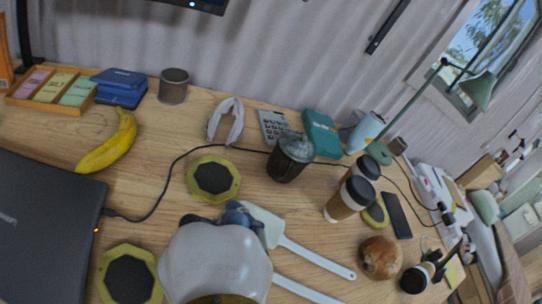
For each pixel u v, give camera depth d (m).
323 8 0.428
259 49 0.485
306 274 0.304
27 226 0.098
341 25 0.469
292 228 0.355
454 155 1.271
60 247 0.123
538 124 1.517
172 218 0.261
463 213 0.796
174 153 0.334
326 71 0.590
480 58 0.663
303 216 0.385
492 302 1.032
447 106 0.807
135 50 0.388
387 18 0.478
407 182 0.695
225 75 0.514
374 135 0.530
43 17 0.174
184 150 0.350
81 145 0.231
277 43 0.491
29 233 0.097
